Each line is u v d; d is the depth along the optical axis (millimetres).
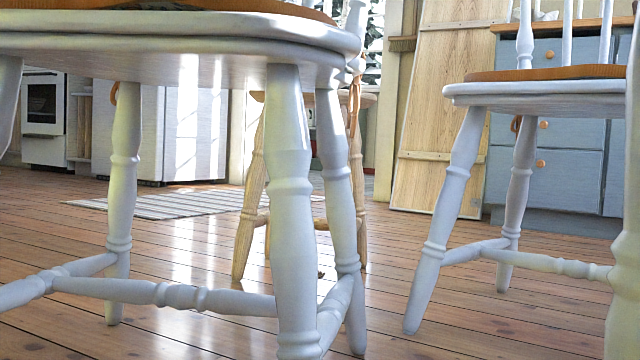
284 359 502
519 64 1238
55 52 547
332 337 607
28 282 715
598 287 1430
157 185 3275
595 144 2196
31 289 712
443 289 1331
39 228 1830
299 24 481
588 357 942
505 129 2375
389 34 3094
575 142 2234
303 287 507
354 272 860
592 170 2205
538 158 2310
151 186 3303
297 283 506
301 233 513
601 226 2233
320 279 1364
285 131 523
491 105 955
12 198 2502
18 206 2277
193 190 3230
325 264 1528
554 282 1459
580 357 940
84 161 3683
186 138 3411
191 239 1779
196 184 3597
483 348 958
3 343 871
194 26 480
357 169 1443
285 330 507
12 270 1299
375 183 3177
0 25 514
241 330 984
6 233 1721
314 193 3421
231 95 3735
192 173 3480
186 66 609
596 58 2182
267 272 1406
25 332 922
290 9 519
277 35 481
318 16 549
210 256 1552
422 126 2785
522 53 1236
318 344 515
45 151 3890
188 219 2173
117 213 904
